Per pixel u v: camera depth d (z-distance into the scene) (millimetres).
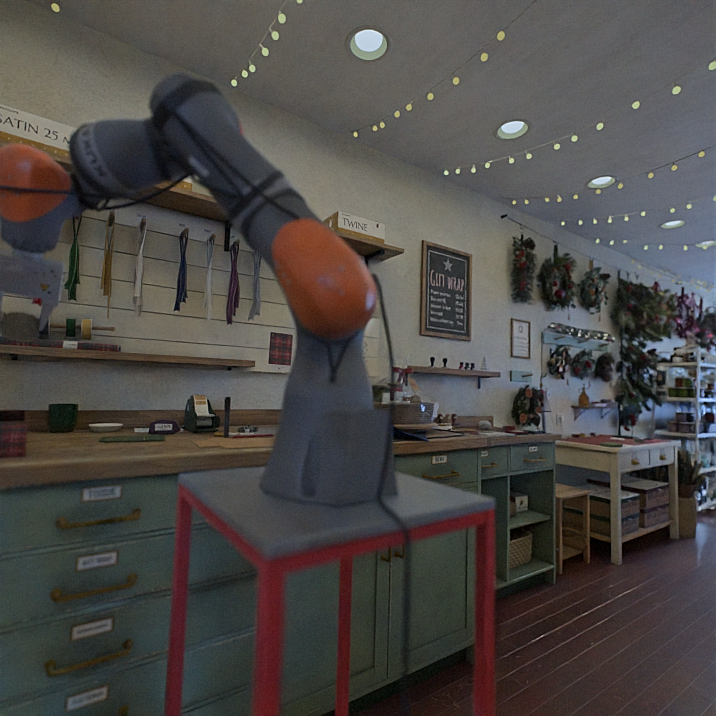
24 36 1514
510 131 2205
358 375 775
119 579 996
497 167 2553
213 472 878
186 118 711
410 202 2532
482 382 2832
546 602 2189
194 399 1636
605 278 3603
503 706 1456
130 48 1707
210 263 1749
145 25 1610
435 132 2224
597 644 1835
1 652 872
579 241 3612
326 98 1988
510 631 1914
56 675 889
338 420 689
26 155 823
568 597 2250
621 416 3421
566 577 2493
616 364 3891
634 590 2354
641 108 1990
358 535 564
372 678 1385
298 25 1589
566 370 3259
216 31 1628
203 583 1102
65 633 934
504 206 3046
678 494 3309
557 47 1653
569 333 3338
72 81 1591
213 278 1835
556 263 3191
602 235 3592
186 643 1072
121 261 1639
